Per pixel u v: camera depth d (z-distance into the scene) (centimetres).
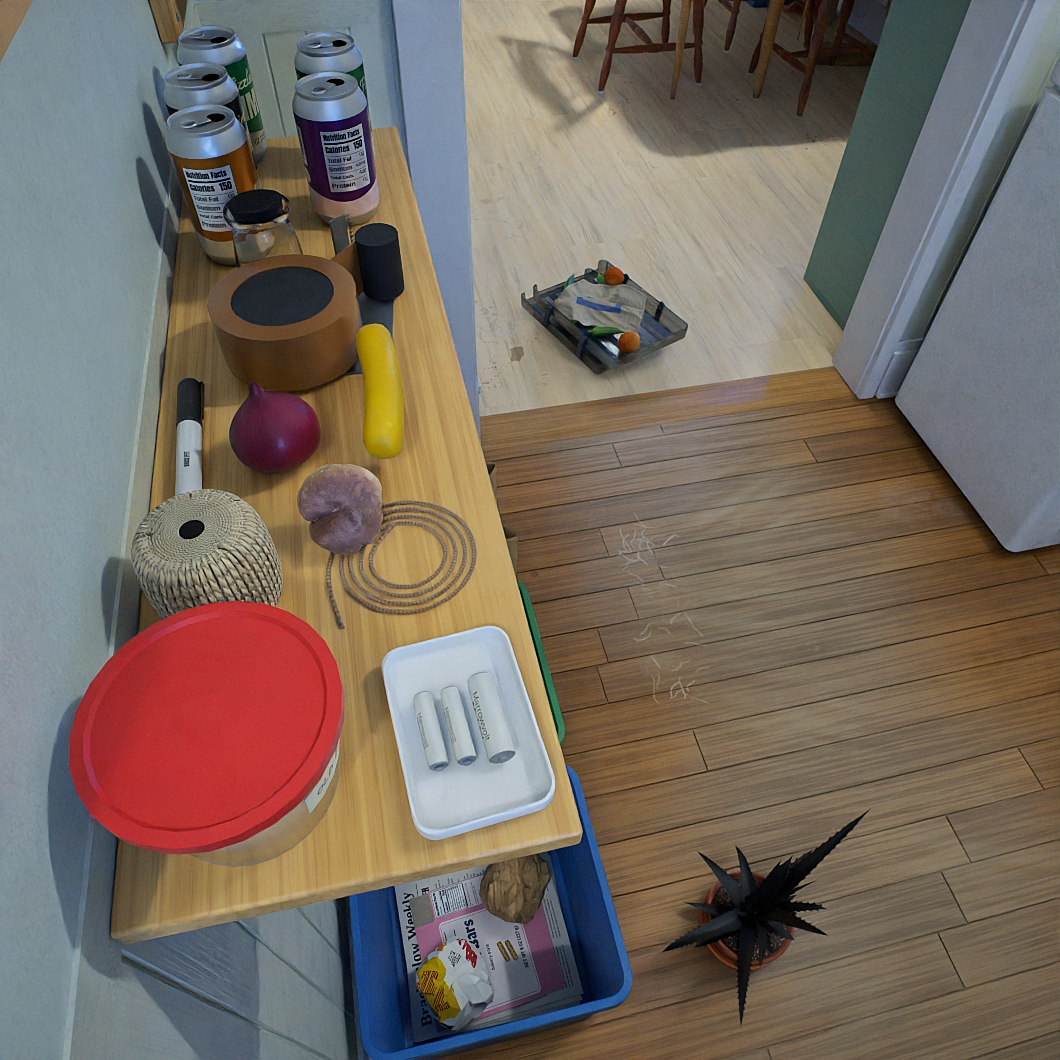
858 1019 116.2
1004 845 132.2
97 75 58.7
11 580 34.4
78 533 42.3
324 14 112.5
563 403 200.5
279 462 52.7
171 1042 42.3
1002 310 157.4
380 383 54.6
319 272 61.9
